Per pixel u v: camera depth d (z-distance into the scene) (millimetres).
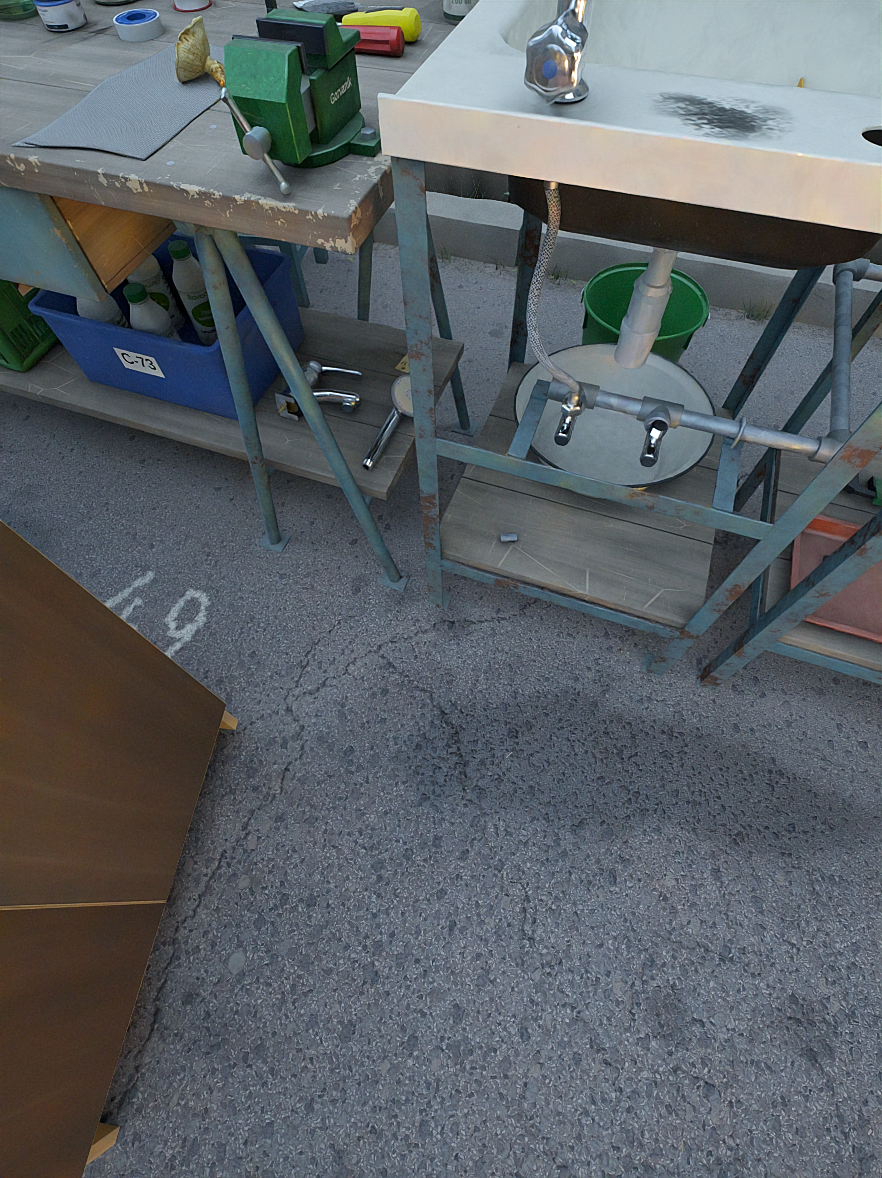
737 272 1542
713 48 693
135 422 1086
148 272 1092
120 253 724
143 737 724
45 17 704
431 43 672
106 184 548
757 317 1599
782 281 1522
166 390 1073
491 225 1669
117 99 608
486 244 1721
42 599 537
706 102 426
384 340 1185
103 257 703
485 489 1058
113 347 1016
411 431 1055
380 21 658
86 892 638
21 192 609
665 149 386
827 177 369
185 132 573
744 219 536
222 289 680
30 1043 572
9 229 663
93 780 634
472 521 1023
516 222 1670
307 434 1057
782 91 433
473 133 419
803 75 684
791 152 365
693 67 712
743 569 738
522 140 412
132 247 738
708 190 397
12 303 1088
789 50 672
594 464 1079
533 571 968
